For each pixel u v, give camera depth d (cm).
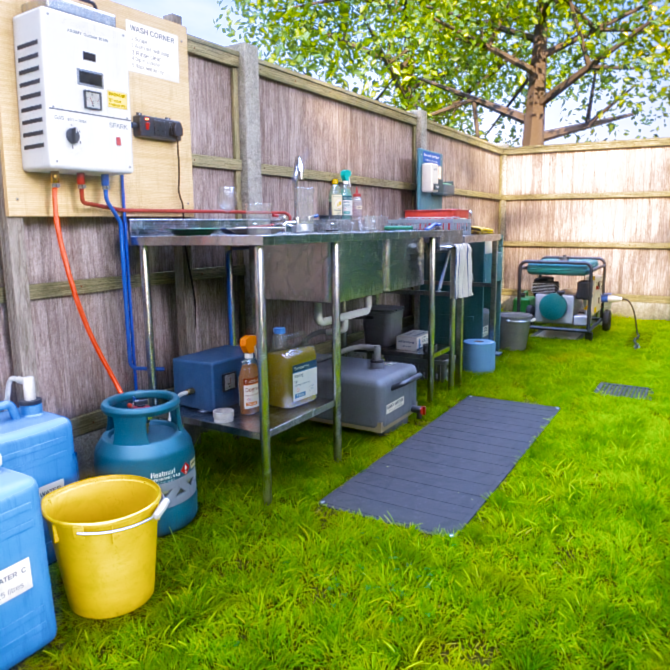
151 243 202.6
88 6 187.9
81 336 213.1
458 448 247.0
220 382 214.7
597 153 561.1
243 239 181.5
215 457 242.1
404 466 229.1
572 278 591.2
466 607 143.5
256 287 183.5
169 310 247.7
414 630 131.8
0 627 118.5
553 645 128.1
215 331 272.6
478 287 395.9
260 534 180.2
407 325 439.9
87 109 174.8
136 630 133.9
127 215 208.9
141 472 172.7
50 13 161.8
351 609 143.6
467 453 241.1
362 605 142.0
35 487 124.7
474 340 377.8
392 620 135.8
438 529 178.1
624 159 550.0
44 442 158.4
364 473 223.4
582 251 582.2
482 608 141.3
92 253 213.6
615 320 557.2
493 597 143.8
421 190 410.0
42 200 181.2
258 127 275.8
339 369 226.4
